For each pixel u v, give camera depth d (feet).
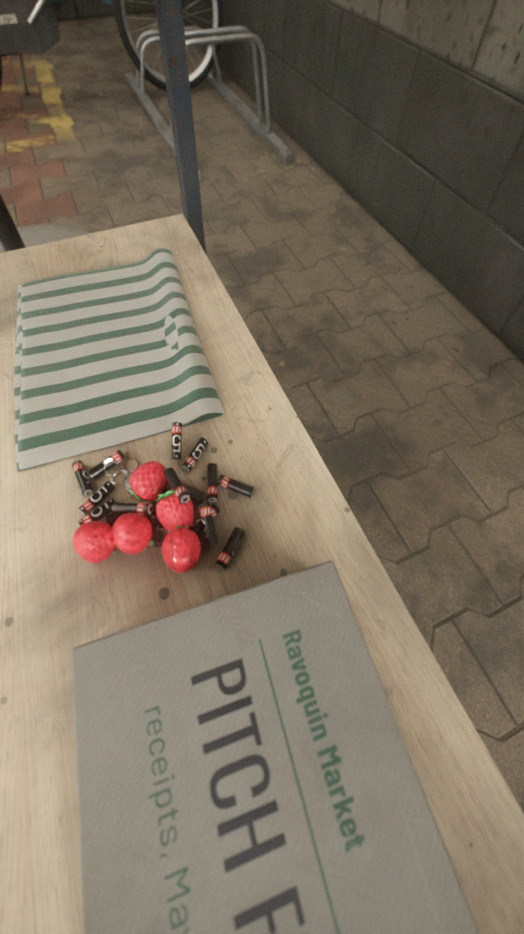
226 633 1.148
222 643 1.134
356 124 4.143
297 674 1.095
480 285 3.371
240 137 5.408
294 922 0.850
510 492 2.604
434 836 0.926
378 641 1.373
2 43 5.018
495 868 1.079
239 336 2.165
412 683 1.307
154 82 5.956
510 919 1.029
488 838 1.111
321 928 0.846
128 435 1.792
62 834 1.102
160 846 0.910
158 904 0.861
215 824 0.931
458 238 3.412
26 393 1.896
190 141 2.422
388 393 3.035
